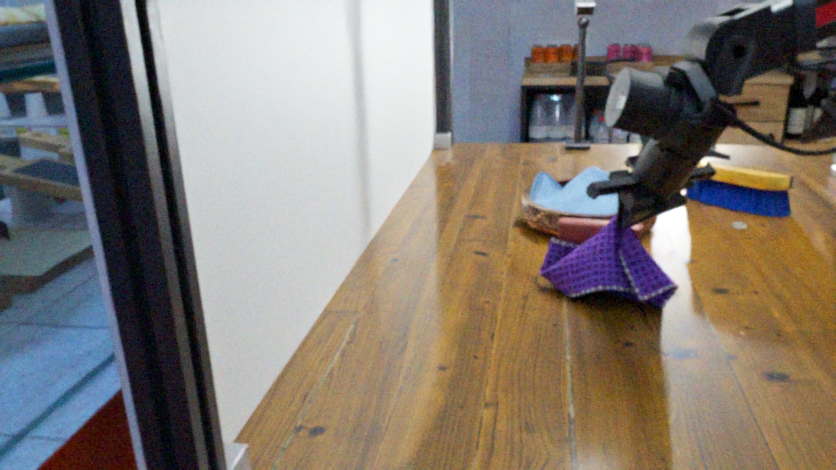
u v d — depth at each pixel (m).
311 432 0.635
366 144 1.060
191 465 0.476
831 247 1.031
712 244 1.055
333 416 0.658
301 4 0.762
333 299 0.904
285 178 0.731
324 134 0.856
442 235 1.124
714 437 0.613
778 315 0.830
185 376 0.455
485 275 0.966
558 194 1.156
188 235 0.453
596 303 0.873
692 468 0.575
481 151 1.678
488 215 1.215
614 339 0.785
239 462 0.548
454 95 3.699
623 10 3.426
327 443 0.619
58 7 0.379
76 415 0.635
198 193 0.547
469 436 0.624
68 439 0.600
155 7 0.407
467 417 0.651
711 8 3.361
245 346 0.645
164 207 0.423
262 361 0.686
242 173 0.626
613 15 3.441
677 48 3.447
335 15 0.885
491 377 0.716
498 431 0.629
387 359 0.756
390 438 0.624
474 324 0.828
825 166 1.466
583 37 1.596
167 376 0.453
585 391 0.687
